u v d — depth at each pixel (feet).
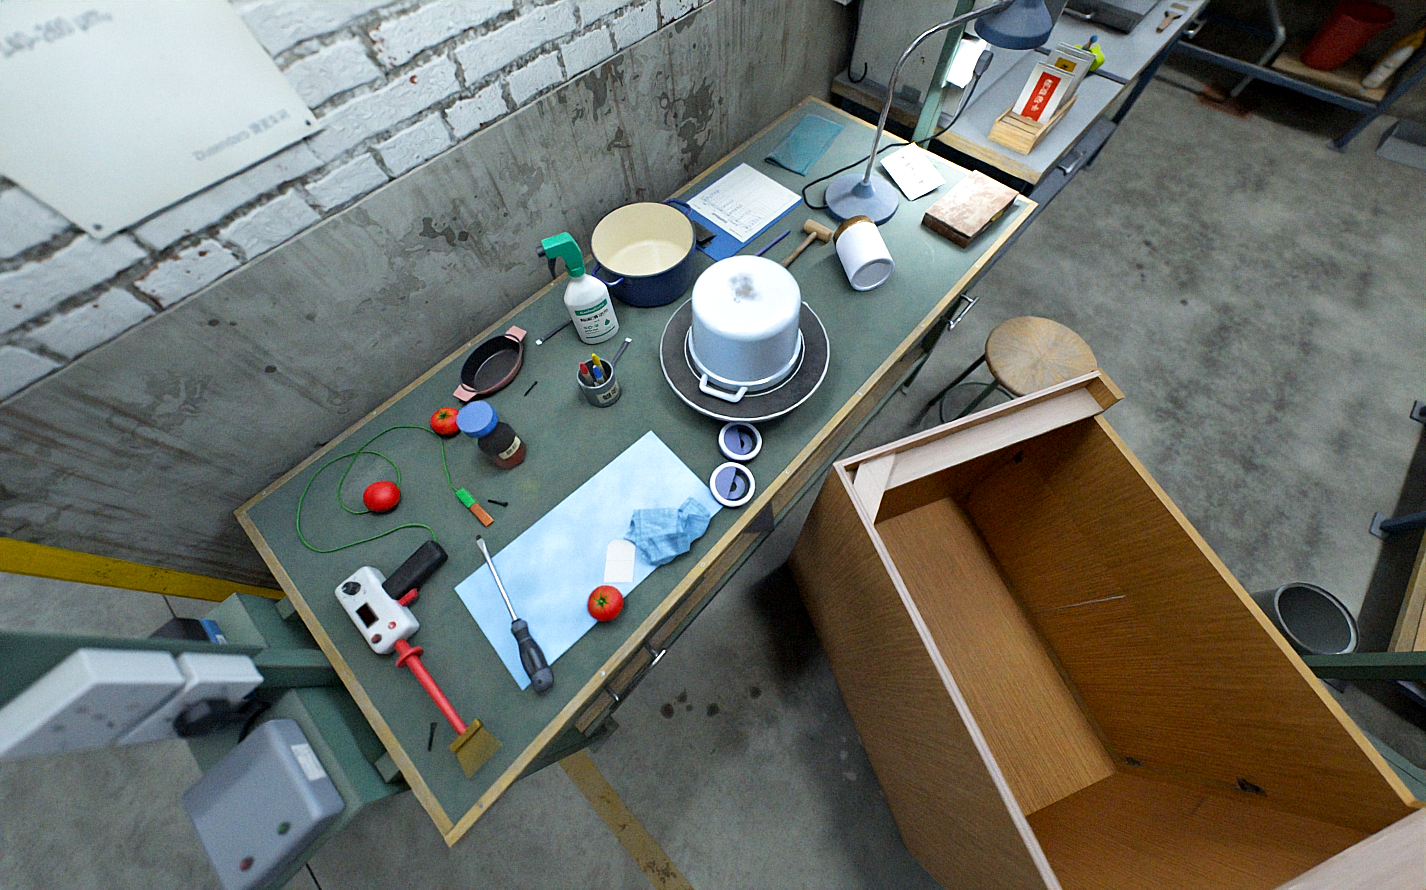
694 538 2.854
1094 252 7.579
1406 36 7.911
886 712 3.624
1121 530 3.441
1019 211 4.065
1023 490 4.363
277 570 2.876
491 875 4.403
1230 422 6.230
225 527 3.128
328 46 2.146
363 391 3.268
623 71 3.260
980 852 2.720
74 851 4.552
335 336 2.914
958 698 2.424
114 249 2.039
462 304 3.427
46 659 1.514
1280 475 5.901
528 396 3.373
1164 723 3.700
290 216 2.411
